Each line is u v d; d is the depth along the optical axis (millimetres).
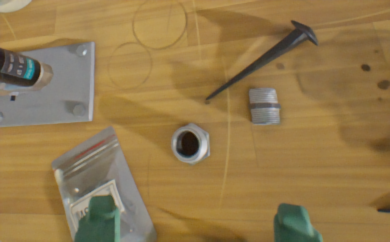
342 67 322
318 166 298
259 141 321
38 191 377
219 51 370
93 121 388
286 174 303
